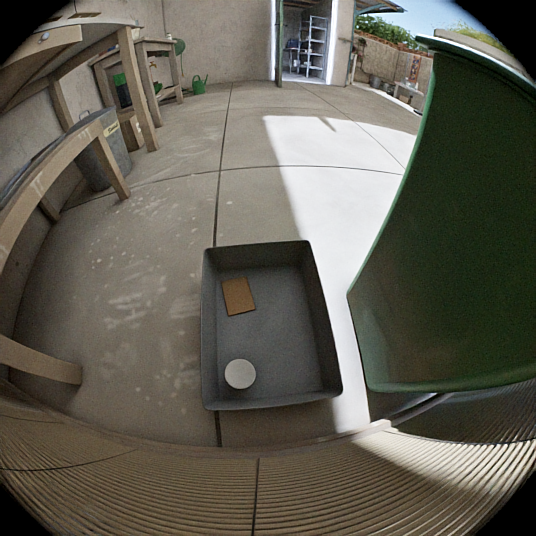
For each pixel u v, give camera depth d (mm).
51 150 361
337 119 1287
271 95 1714
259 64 2235
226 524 84
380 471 137
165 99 1868
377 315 367
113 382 407
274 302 522
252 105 1450
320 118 1266
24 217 244
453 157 131
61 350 432
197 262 591
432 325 210
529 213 56
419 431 199
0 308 368
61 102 483
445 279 184
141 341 470
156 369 436
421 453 132
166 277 566
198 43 1720
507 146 56
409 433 209
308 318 500
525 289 69
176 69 1326
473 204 124
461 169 126
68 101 571
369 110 1638
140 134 1039
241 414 391
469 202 129
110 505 63
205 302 441
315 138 1033
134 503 84
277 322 496
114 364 433
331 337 385
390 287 315
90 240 658
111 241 647
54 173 323
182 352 461
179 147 1006
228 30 1579
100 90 805
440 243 187
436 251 196
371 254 372
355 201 730
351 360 446
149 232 659
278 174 812
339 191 759
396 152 1034
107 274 574
